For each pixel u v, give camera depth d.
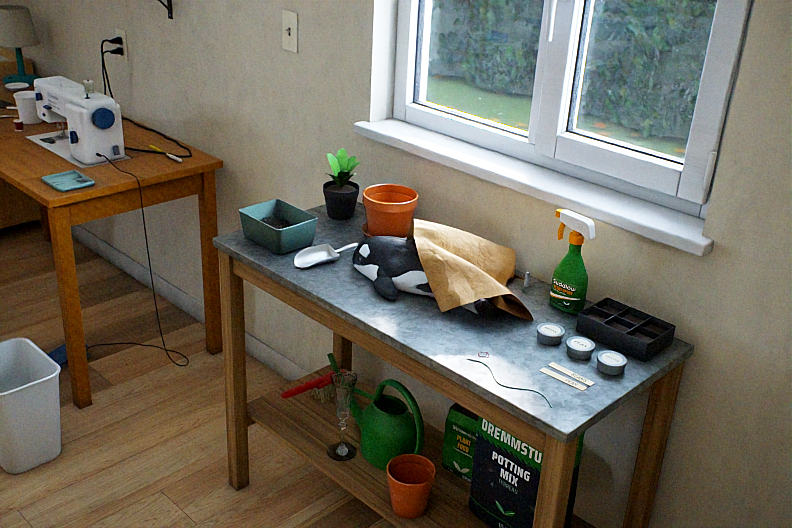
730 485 1.913
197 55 2.922
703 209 1.867
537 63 2.064
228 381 2.386
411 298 1.967
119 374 3.051
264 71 2.686
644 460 1.950
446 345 1.787
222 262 2.232
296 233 2.138
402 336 1.811
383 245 2.014
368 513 2.478
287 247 2.137
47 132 3.064
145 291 3.615
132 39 3.192
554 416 1.580
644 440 1.934
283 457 2.684
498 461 1.993
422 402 2.588
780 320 1.725
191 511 2.450
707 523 1.984
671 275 1.869
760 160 1.664
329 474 2.241
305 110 2.597
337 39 2.410
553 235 2.065
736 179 1.708
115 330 3.319
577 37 1.977
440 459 2.307
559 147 2.059
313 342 2.910
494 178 2.093
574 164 2.043
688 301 1.858
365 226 2.283
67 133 3.066
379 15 2.298
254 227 2.164
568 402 1.623
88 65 3.491
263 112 2.749
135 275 3.700
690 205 1.886
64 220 2.583
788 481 1.812
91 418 2.815
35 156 2.833
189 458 2.658
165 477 2.574
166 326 3.365
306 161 2.662
